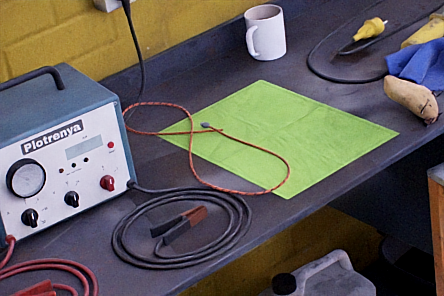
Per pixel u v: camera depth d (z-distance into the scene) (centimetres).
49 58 229.4
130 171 204.3
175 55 245.6
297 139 215.4
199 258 186.9
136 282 183.8
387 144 209.2
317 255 299.0
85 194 200.7
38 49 227.2
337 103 225.6
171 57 245.0
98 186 201.6
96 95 198.7
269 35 243.7
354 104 224.2
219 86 239.9
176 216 195.1
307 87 233.5
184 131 225.0
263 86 236.7
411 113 217.7
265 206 197.4
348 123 217.8
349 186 200.4
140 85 242.0
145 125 229.8
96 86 201.8
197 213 195.2
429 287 271.6
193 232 193.8
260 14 249.5
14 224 194.9
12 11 221.0
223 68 247.1
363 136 212.7
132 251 190.3
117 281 184.8
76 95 199.9
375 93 226.8
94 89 200.8
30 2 222.9
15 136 190.0
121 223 198.5
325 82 234.2
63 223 202.5
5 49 222.5
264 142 216.3
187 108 233.5
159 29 244.6
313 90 231.9
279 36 245.0
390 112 219.3
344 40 250.1
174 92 240.7
